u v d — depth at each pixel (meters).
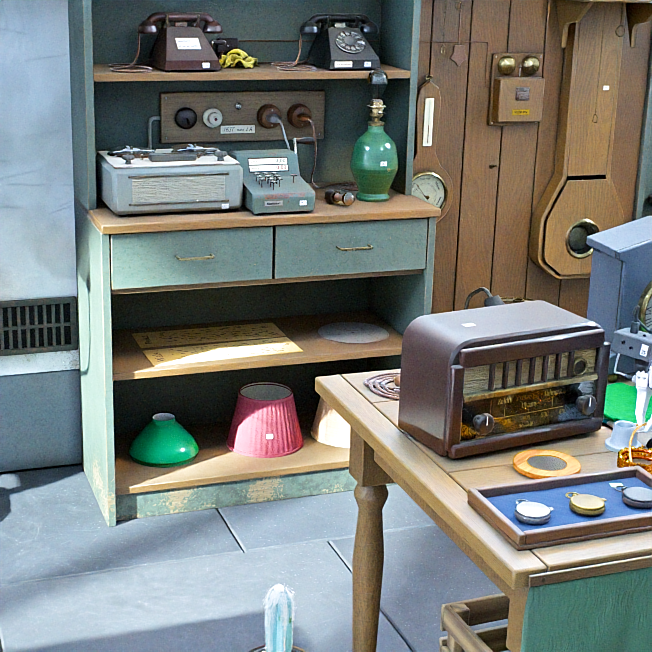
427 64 3.626
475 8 3.626
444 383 1.853
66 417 3.628
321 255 3.286
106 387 3.185
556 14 3.722
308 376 3.826
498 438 1.903
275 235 3.227
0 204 3.384
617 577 1.617
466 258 3.859
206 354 3.376
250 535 3.282
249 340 3.509
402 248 3.362
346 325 3.659
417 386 1.923
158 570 3.088
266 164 3.309
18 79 3.304
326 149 3.630
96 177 3.291
